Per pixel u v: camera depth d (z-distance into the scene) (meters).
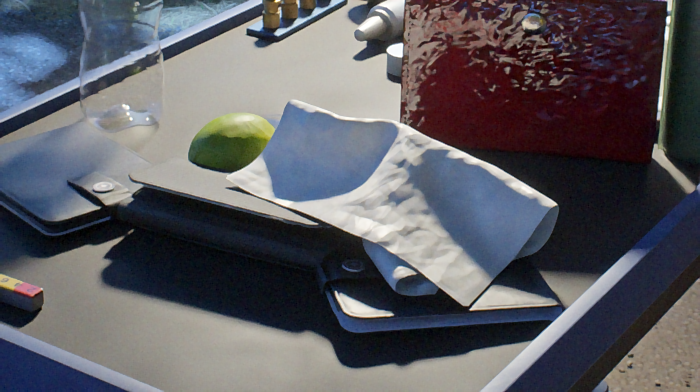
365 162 1.104
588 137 1.242
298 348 0.992
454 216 1.073
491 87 1.234
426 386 0.960
